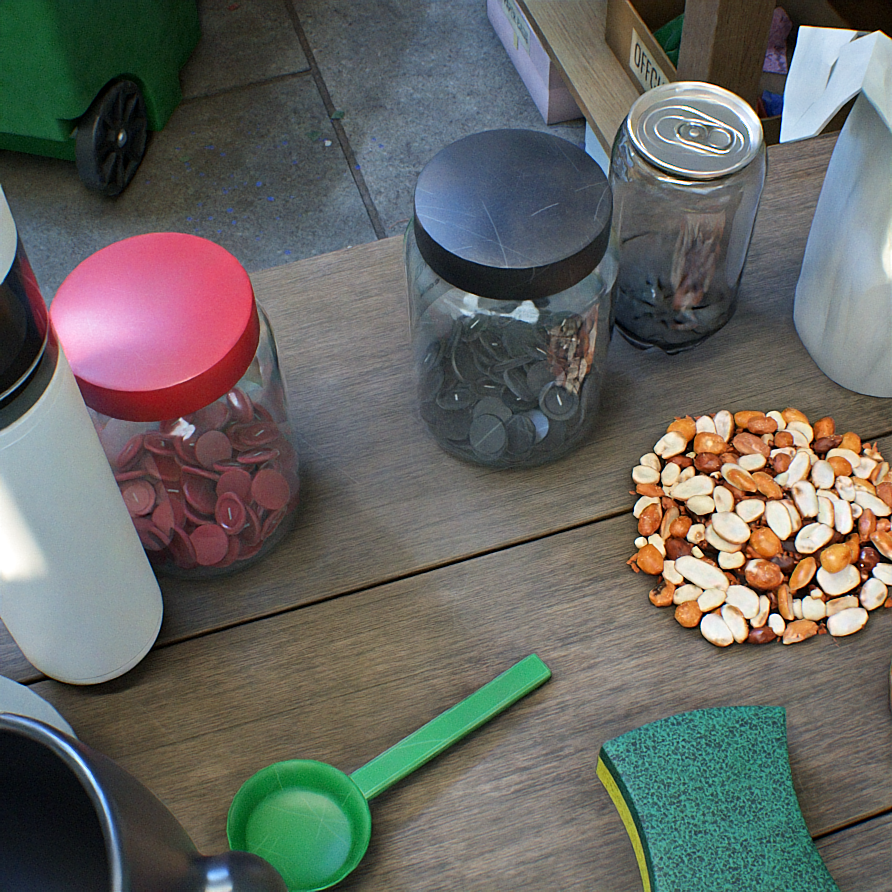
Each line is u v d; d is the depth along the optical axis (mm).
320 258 652
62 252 1808
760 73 1222
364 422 596
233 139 1924
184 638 540
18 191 1880
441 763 505
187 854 286
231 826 473
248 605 546
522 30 1901
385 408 600
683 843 457
